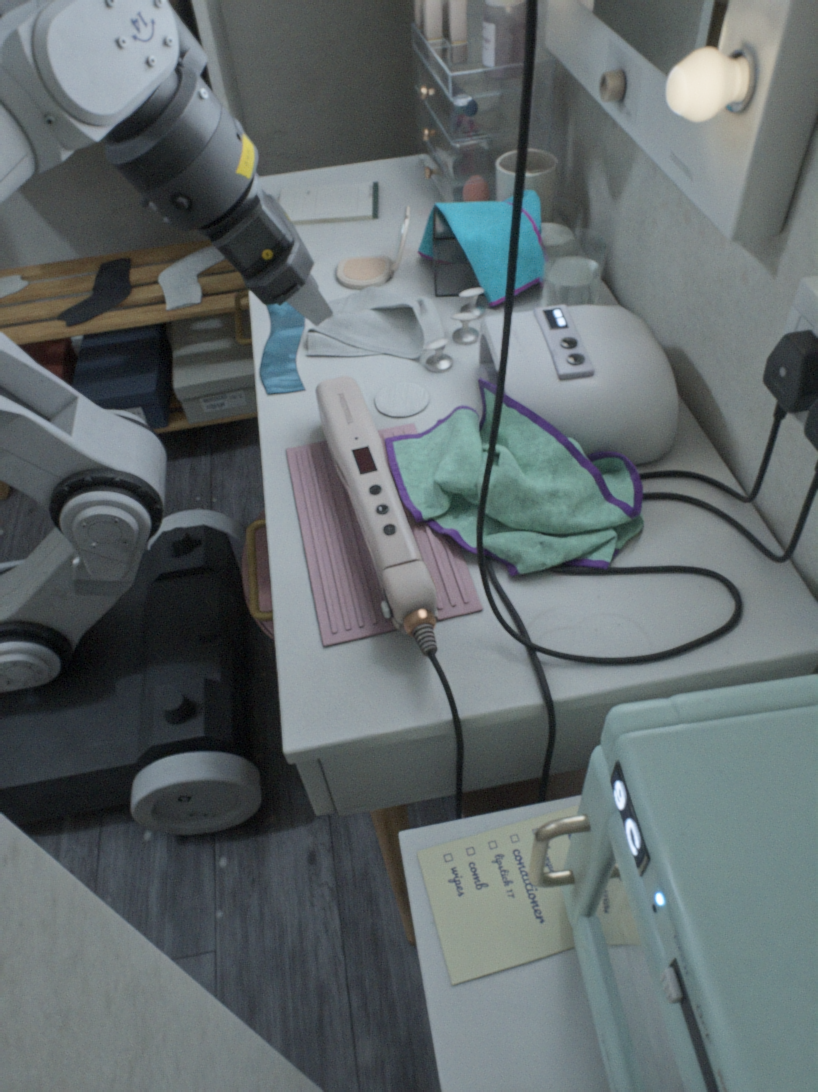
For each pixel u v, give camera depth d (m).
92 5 0.450
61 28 0.438
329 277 1.010
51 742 1.242
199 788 1.173
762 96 0.531
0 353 0.953
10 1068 0.148
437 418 0.809
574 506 0.667
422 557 0.679
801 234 0.586
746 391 0.702
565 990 0.501
